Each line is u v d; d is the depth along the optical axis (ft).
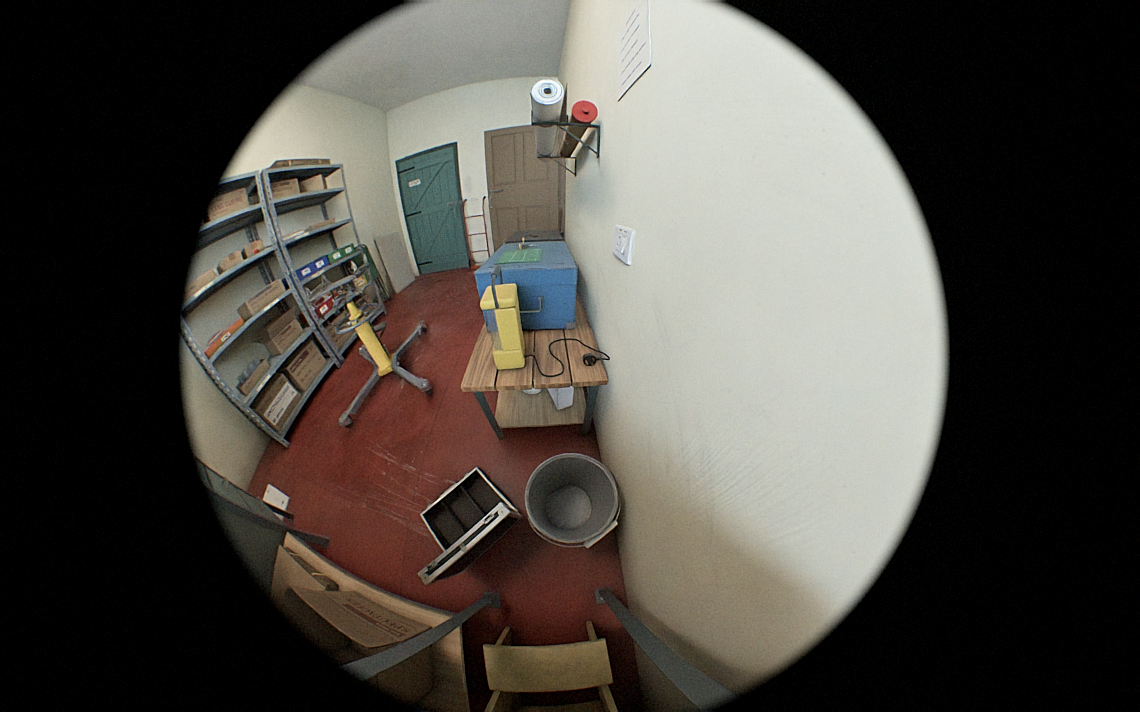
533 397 3.111
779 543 0.247
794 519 0.238
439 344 4.759
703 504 0.666
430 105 3.931
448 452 2.675
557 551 1.750
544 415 2.864
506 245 3.306
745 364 0.540
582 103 1.208
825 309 0.241
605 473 1.747
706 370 0.753
